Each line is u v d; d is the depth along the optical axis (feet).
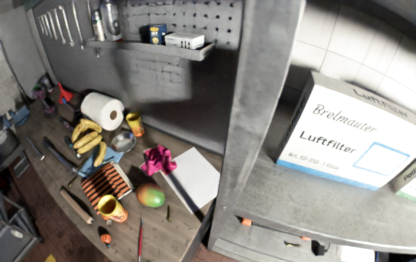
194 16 1.468
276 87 0.355
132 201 2.077
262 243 1.683
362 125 0.679
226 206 0.926
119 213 1.697
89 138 2.487
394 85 1.007
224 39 1.512
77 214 1.778
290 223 0.814
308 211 0.859
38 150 2.445
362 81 1.185
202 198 2.196
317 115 0.770
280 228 0.879
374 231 0.670
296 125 0.863
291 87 1.600
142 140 2.915
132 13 1.696
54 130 2.935
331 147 0.850
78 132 2.542
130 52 2.135
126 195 2.117
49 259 2.666
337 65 1.237
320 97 0.705
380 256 1.204
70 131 2.921
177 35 1.467
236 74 0.379
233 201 0.836
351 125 0.711
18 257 1.875
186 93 2.298
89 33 2.238
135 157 2.635
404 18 0.621
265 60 0.328
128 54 2.177
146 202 1.903
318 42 1.205
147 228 1.824
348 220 0.773
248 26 0.297
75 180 2.172
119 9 1.718
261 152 1.204
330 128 0.780
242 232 1.798
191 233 1.830
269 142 1.277
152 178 2.379
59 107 3.558
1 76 4.061
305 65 1.394
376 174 0.808
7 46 2.830
